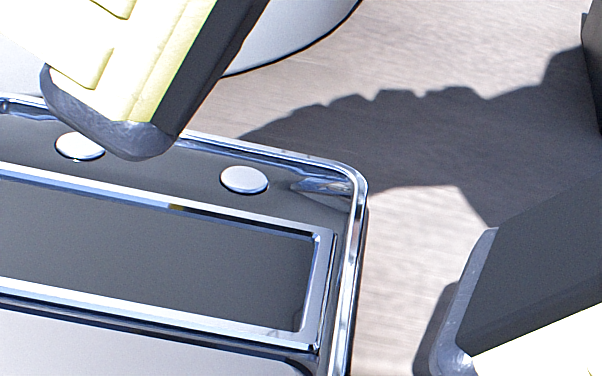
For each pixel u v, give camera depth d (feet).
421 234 0.711
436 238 0.713
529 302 0.374
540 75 0.952
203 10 0.308
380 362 0.606
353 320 0.625
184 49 0.321
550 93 0.930
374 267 0.669
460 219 0.738
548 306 0.368
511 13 1.043
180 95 0.337
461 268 0.695
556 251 0.385
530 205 0.778
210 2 0.306
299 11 0.815
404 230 0.709
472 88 0.895
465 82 0.900
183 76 0.331
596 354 0.372
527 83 0.932
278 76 0.820
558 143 0.863
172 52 0.321
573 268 0.368
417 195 0.746
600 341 0.367
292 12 0.806
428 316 0.648
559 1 1.103
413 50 0.919
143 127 0.348
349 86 0.839
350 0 0.905
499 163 0.812
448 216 0.737
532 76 0.946
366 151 0.772
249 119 0.760
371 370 0.603
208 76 0.330
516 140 0.847
